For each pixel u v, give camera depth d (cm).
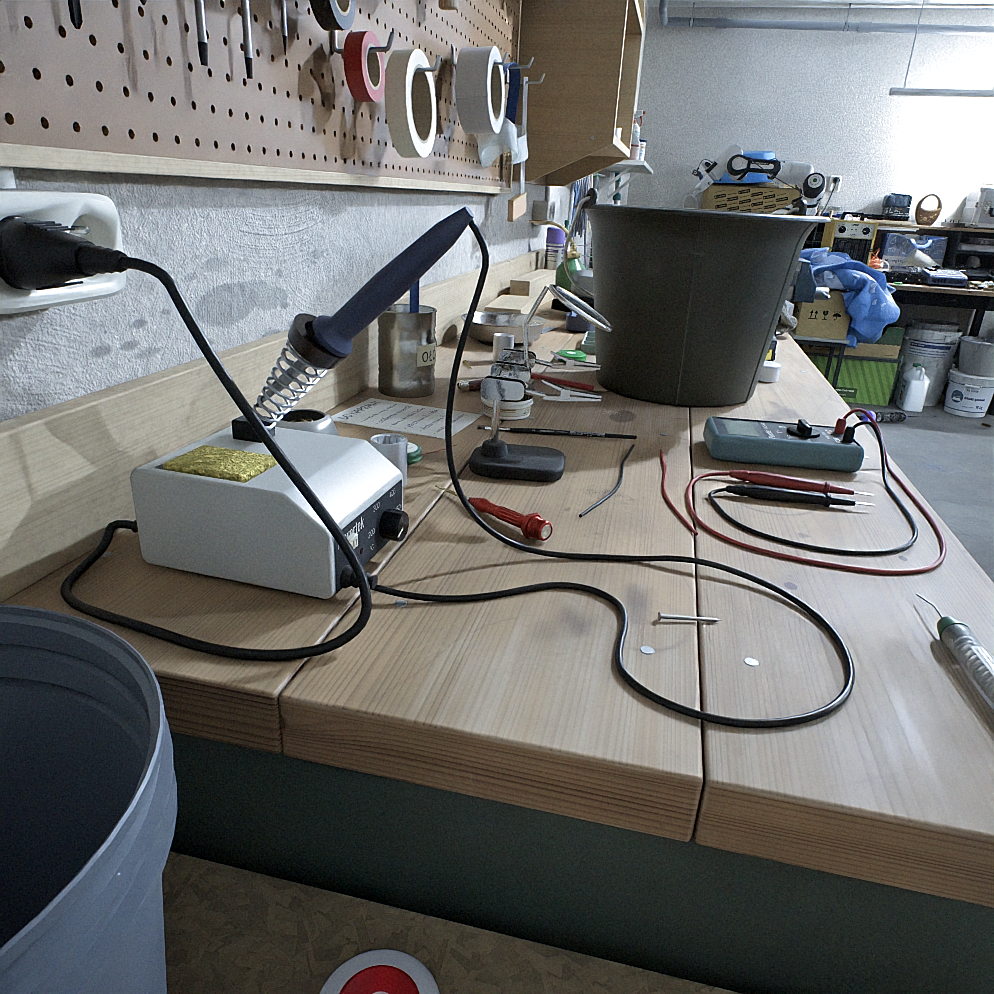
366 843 41.9
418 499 62.9
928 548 58.9
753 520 62.4
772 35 487.5
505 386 61.6
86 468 49.9
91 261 38.7
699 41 497.8
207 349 39.2
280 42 65.8
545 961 38.6
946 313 523.5
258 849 44.1
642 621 46.5
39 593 45.9
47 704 32.5
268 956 38.1
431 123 90.5
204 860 43.3
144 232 55.8
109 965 21.3
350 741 38.0
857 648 44.9
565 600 48.4
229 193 65.6
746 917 37.6
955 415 465.8
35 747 33.3
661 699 38.7
